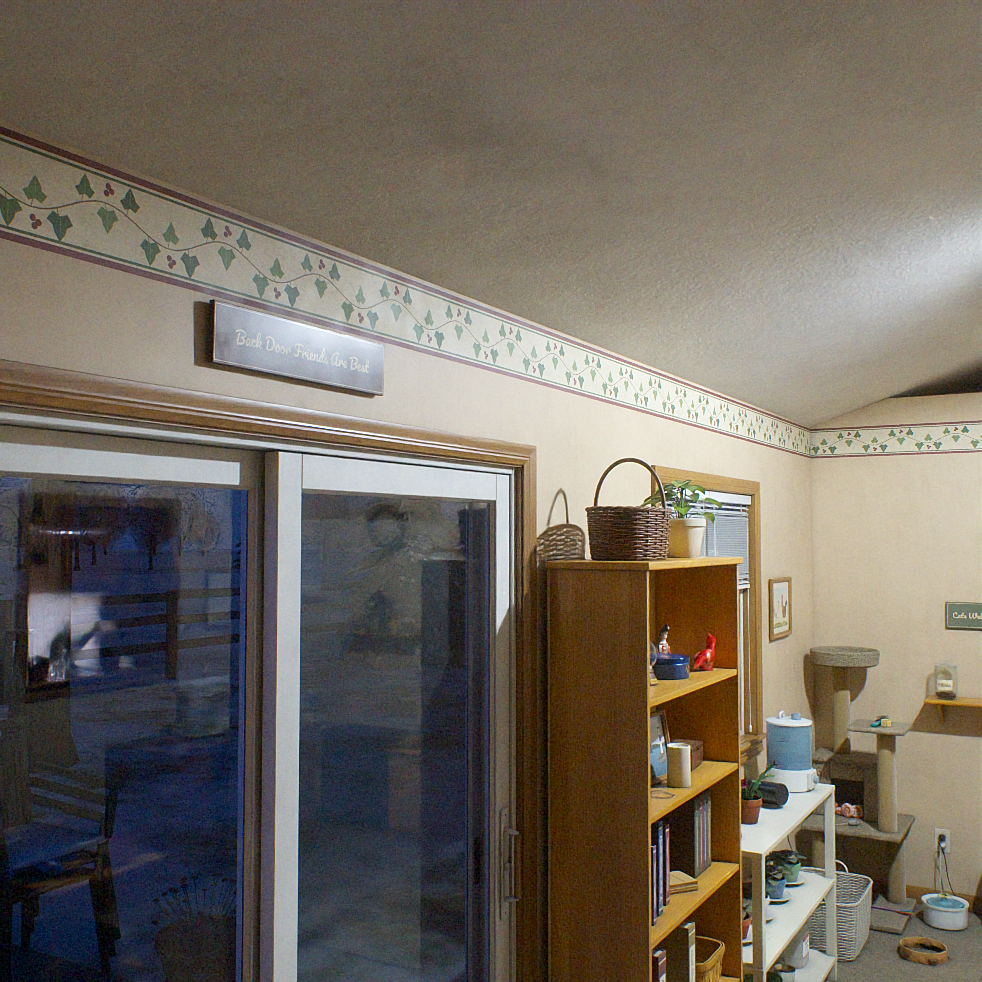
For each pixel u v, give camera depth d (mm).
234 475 1956
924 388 5479
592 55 1738
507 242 2338
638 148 2091
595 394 3214
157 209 1723
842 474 5524
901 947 4586
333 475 2140
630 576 2728
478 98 1764
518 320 2795
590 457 3172
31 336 1513
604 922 2725
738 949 3326
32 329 1515
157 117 1573
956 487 5240
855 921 4522
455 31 1577
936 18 1937
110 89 1484
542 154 2006
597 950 2732
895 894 5145
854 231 2904
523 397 2810
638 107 1940
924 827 5251
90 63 1422
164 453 1811
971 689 5168
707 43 1801
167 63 1466
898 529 5371
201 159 1707
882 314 3828
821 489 5576
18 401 1484
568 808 2791
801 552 5388
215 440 1845
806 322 3644
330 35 1506
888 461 5410
